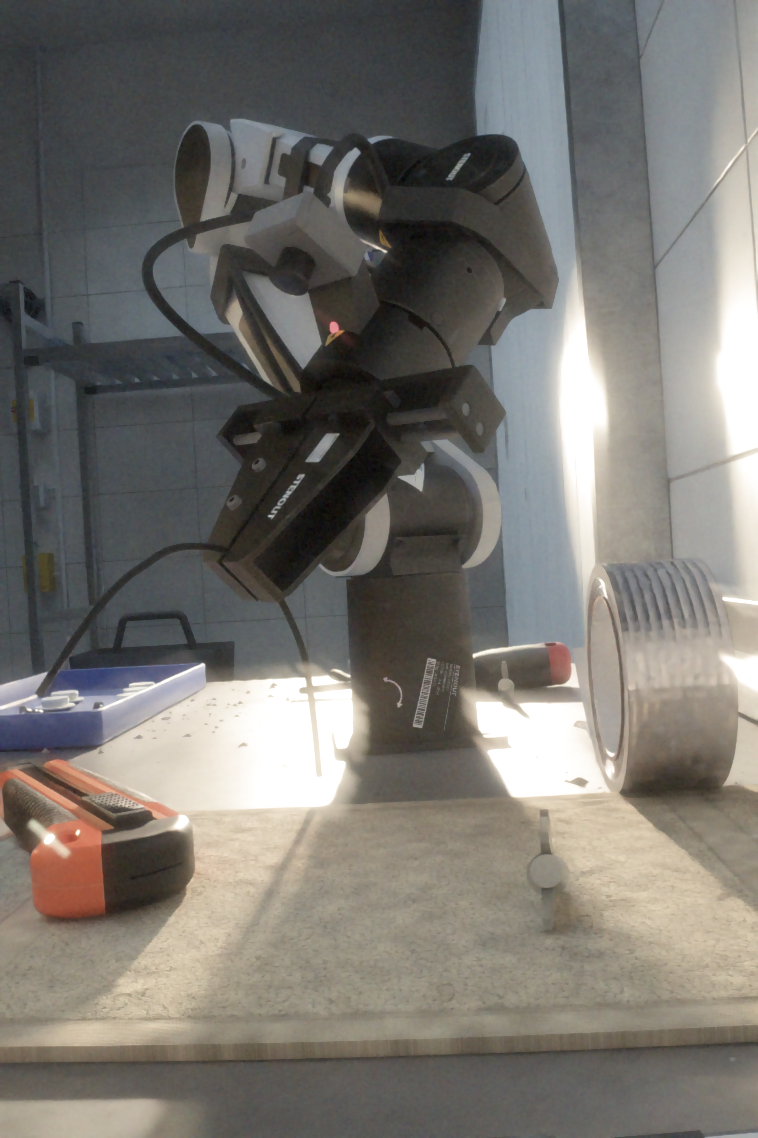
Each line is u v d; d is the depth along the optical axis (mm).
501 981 207
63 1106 172
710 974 203
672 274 828
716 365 720
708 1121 156
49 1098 175
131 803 296
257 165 586
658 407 889
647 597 348
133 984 216
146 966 226
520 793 389
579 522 1026
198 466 2838
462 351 416
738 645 638
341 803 390
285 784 432
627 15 886
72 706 706
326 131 2815
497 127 1654
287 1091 174
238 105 2830
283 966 222
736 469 691
